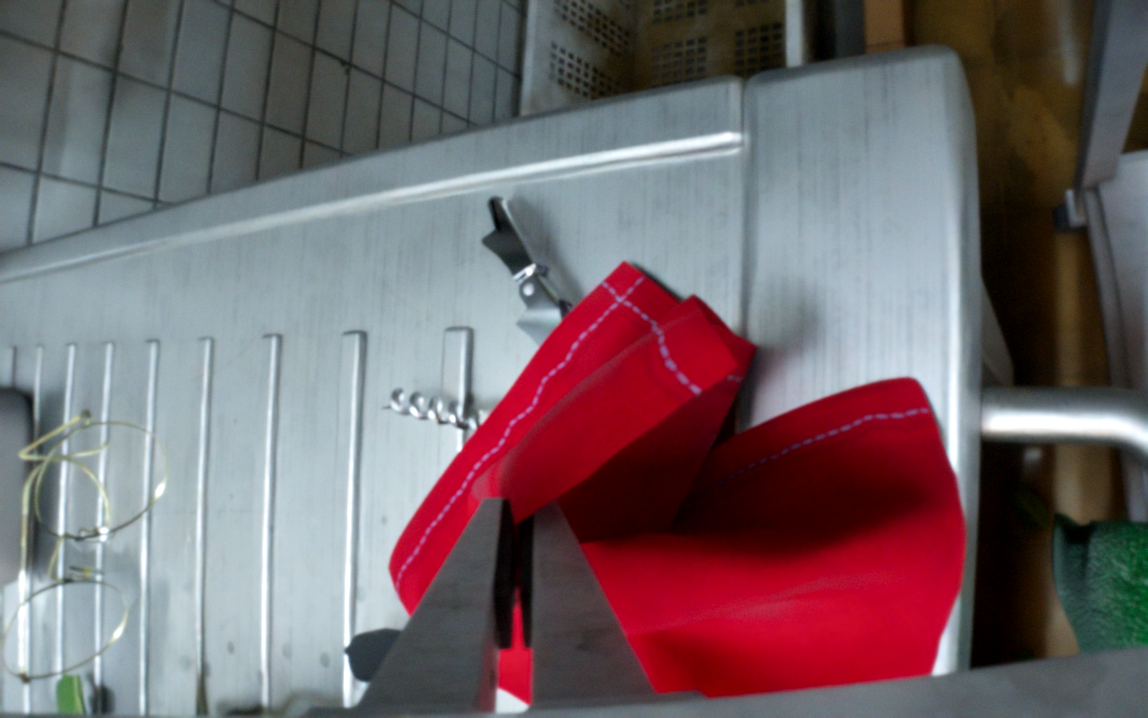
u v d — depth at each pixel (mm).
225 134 672
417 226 235
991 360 415
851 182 161
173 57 624
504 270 216
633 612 134
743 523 165
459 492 196
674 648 173
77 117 556
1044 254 858
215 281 296
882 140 158
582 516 148
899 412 150
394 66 852
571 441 121
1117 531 159
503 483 137
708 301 182
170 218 313
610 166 198
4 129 510
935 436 144
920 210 153
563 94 1001
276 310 272
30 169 527
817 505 154
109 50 575
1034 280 862
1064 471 830
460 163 222
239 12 678
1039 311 857
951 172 150
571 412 124
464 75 956
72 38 549
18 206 521
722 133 178
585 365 182
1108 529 163
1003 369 576
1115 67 433
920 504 138
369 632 213
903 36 877
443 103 924
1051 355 847
